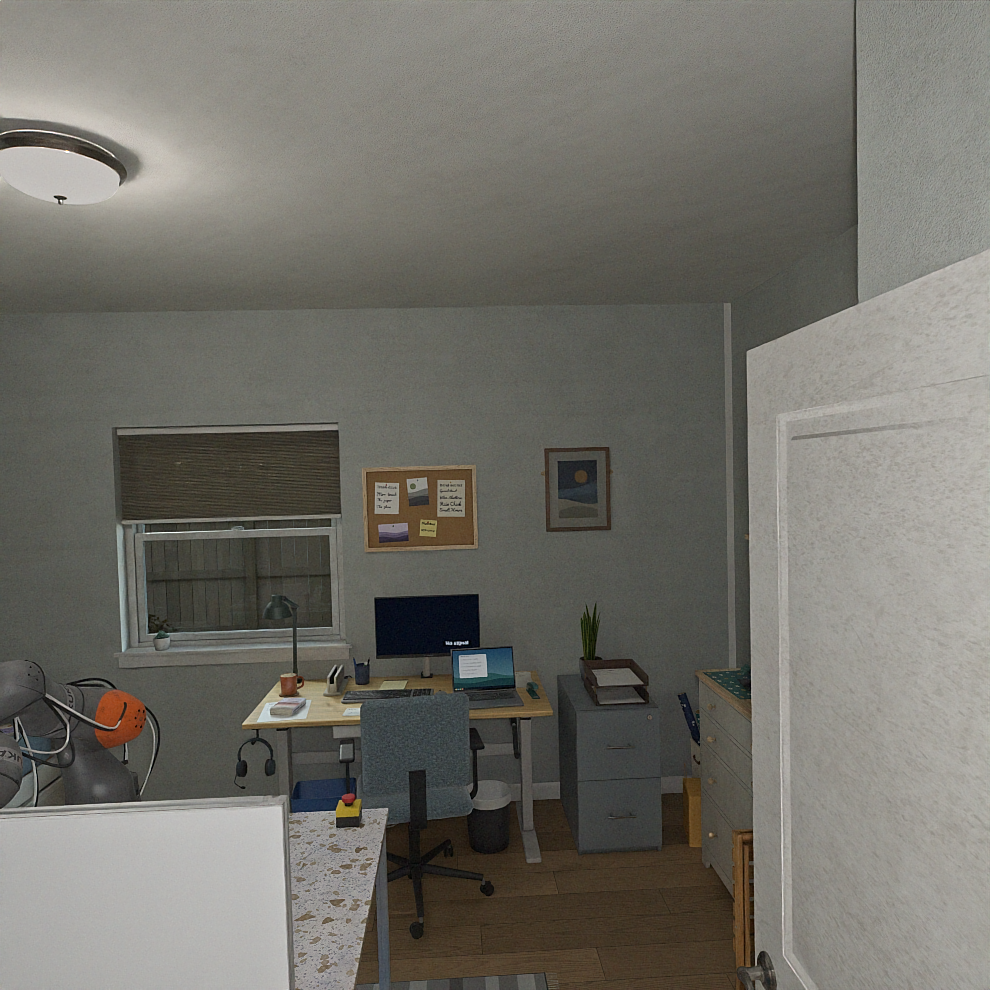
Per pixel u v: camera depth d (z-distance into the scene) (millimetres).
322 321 3874
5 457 3815
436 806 2956
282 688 3600
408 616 3714
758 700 1301
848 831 1013
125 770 2060
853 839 1000
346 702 3463
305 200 2358
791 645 1189
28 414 3813
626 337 3962
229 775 3937
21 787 3420
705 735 3236
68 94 1681
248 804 929
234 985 926
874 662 937
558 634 4002
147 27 1442
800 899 1164
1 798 1486
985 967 752
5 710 1615
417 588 3952
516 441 3951
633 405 3977
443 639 3728
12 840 904
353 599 3937
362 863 1928
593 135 1956
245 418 3872
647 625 4026
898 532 878
